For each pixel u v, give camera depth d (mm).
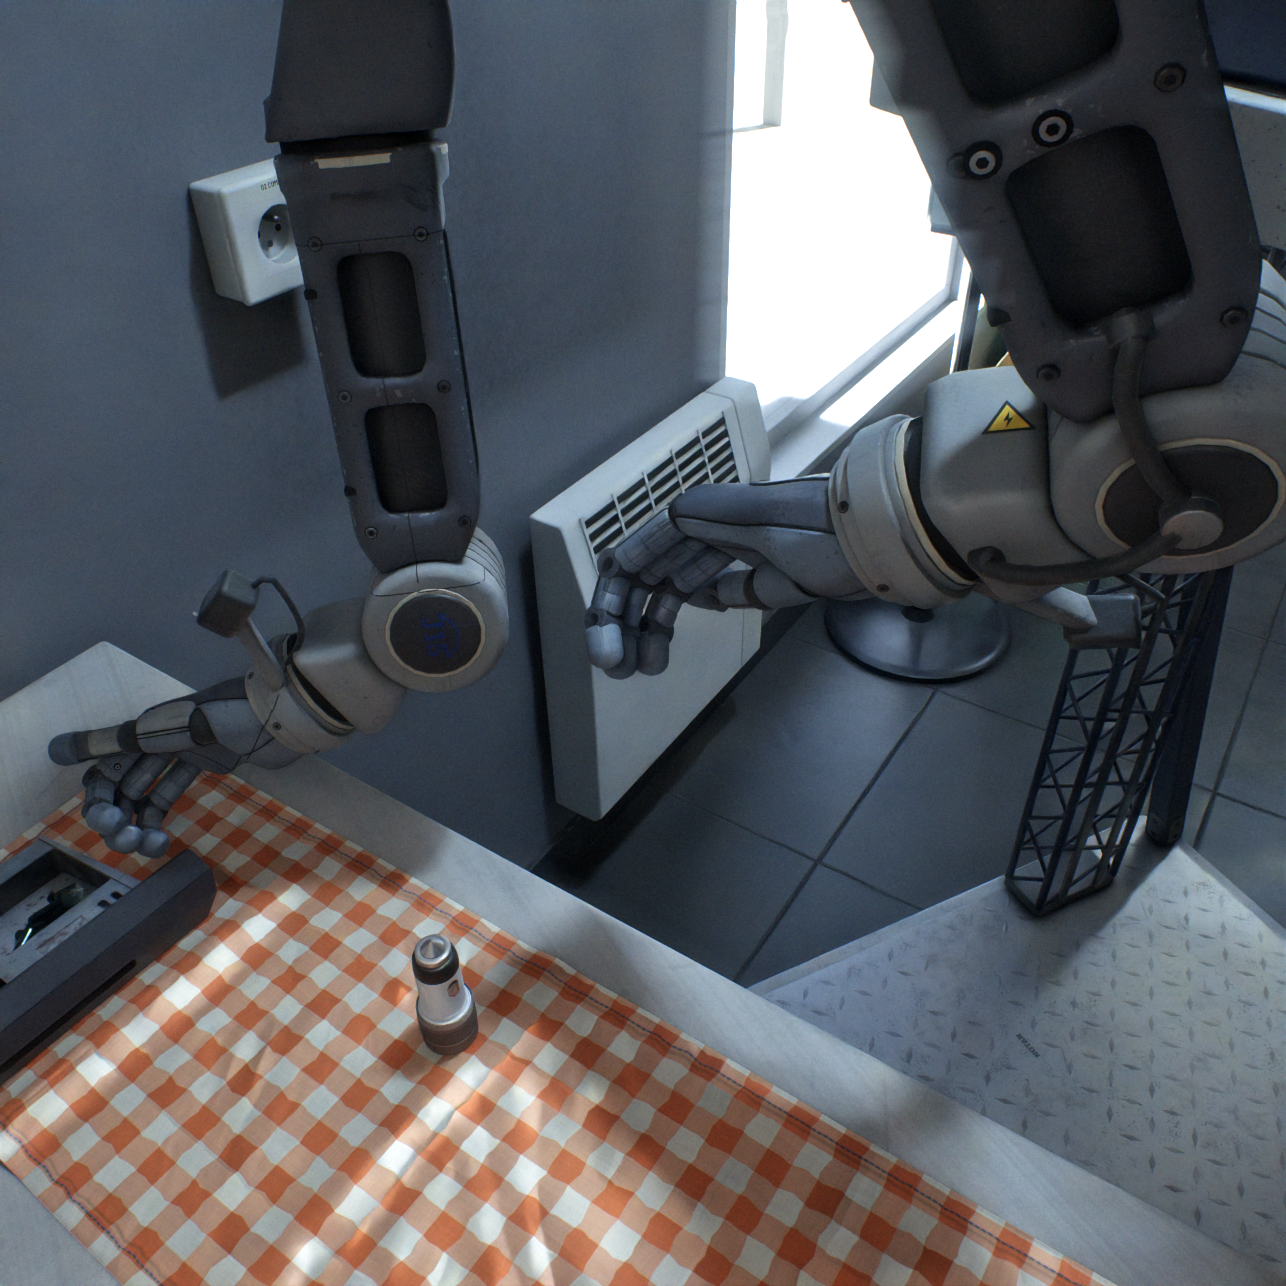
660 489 1277
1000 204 243
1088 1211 453
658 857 1581
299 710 539
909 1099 494
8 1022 495
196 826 632
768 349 2999
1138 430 270
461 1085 501
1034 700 1835
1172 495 285
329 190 432
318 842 621
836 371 2030
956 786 1681
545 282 1092
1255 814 1623
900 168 4410
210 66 720
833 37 4656
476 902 587
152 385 764
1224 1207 998
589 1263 440
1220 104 220
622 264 1193
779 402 1931
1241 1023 1148
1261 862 1551
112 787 580
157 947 554
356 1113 492
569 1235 449
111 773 580
